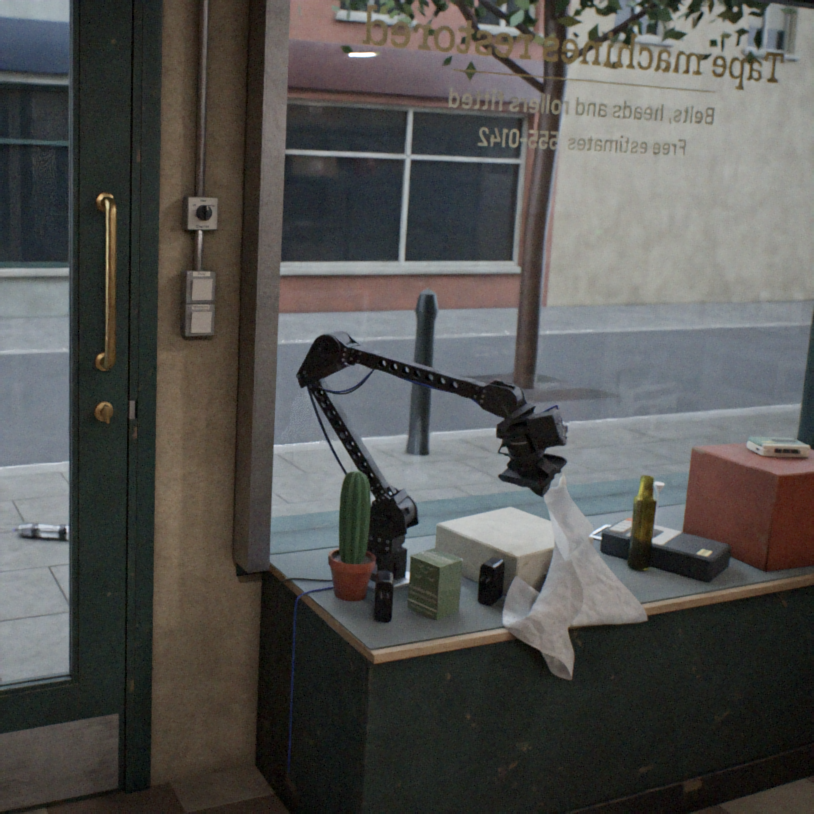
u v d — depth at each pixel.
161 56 1.945
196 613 2.199
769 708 2.215
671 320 11.712
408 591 1.956
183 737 2.240
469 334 10.042
